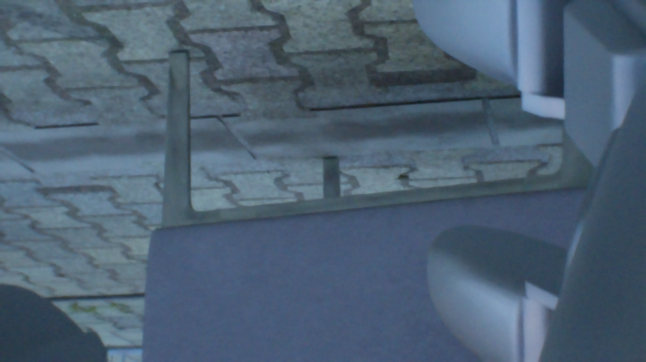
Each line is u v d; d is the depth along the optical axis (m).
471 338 0.223
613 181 0.115
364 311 1.746
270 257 1.827
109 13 1.881
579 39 0.166
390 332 1.722
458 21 0.200
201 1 1.838
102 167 2.676
